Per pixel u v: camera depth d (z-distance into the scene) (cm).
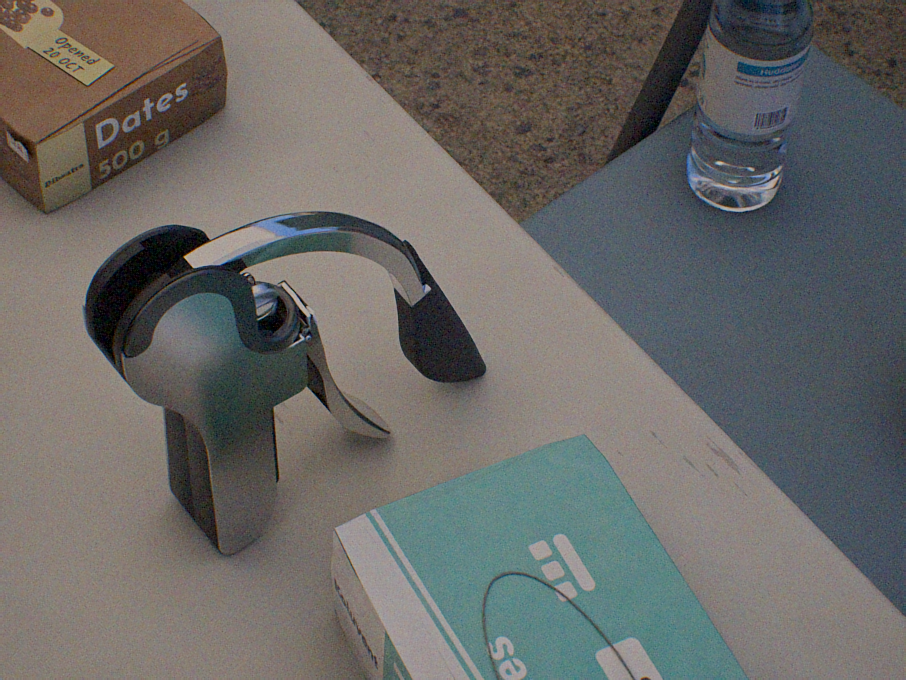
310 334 84.3
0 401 94.7
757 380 132.4
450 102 214.2
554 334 98.1
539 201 206.0
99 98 100.2
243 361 82.0
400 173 104.2
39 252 100.3
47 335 97.2
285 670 86.5
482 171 208.3
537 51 219.3
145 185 103.2
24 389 95.2
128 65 101.6
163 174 103.7
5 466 92.5
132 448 93.3
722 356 133.6
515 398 95.7
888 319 135.9
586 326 98.4
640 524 84.0
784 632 88.3
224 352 80.9
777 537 91.3
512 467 85.6
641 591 82.0
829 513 126.2
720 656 80.3
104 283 77.7
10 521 90.6
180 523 90.9
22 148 98.8
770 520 91.8
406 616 81.1
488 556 82.9
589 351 97.5
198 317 78.7
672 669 79.9
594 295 136.4
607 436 94.5
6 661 86.3
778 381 132.4
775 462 128.5
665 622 81.2
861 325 135.5
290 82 108.0
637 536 83.6
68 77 101.0
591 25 222.1
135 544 90.1
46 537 90.2
